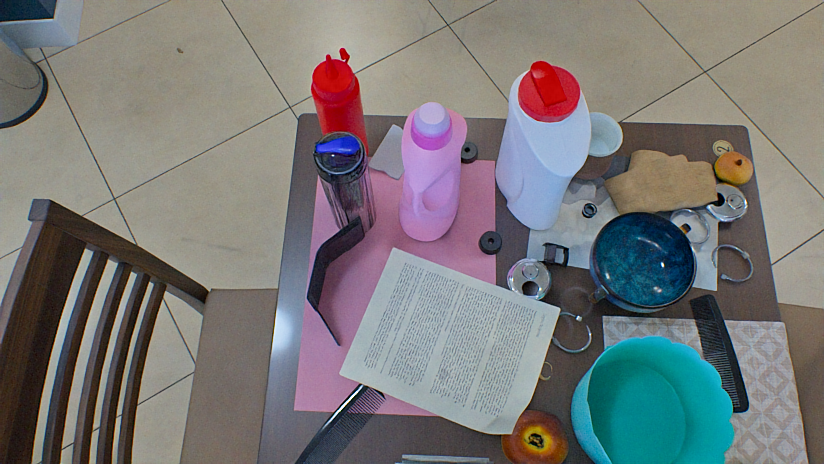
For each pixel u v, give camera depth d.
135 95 1.972
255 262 1.770
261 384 1.197
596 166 0.978
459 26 2.050
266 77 1.989
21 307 0.823
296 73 1.993
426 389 0.905
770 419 0.883
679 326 0.933
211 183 1.860
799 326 1.223
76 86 1.987
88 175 1.874
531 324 0.936
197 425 1.172
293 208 1.010
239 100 1.960
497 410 0.890
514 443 0.844
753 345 0.920
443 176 0.850
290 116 1.937
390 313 0.946
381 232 0.993
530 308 0.939
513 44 2.022
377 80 1.980
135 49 2.034
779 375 0.903
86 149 1.906
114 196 1.849
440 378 0.910
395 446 0.879
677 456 0.863
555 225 0.993
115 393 1.009
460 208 1.006
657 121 1.914
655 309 0.877
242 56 2.019
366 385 0.905
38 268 0.847
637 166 1.012
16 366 0.813
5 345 0.798
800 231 1.781
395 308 0.948
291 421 0.893
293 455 0.877
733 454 0.868
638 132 1.051
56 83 1.992
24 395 0.824
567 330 0.934
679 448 0.870
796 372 1.192
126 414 1.044
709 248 0.976
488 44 2.023
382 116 1.069
